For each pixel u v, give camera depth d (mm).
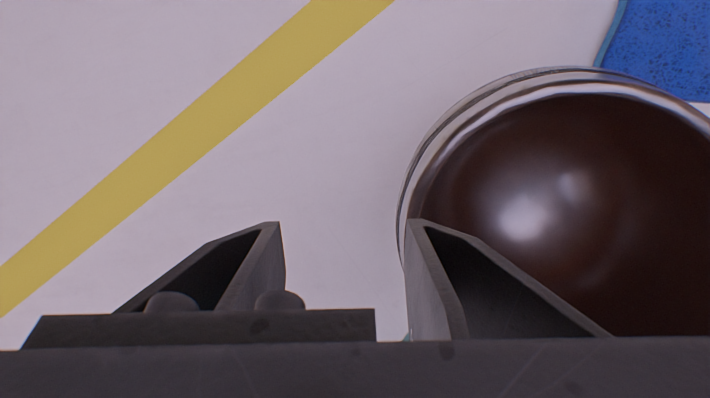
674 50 257
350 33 316
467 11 299
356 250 343
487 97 170
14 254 407
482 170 266
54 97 371
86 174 378
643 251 229
